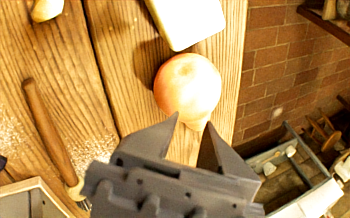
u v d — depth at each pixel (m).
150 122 0.313
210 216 0.101
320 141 2.217
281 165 2.219
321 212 1.790
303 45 1.606
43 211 0.265
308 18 1.293
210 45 0.270
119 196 0.101
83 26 0.205
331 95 2.250
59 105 0.246
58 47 0.207
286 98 1.939
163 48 0.252
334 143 2.176
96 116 0.276
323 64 1.850
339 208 1.810
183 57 0.236
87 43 0.217
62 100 0.244
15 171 0.278
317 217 1.764
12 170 0.275
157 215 0.097
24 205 0.263
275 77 1.714
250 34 1.378
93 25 0.207
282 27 1.426
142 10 0.216
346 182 1.984
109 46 0.228
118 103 0.276
